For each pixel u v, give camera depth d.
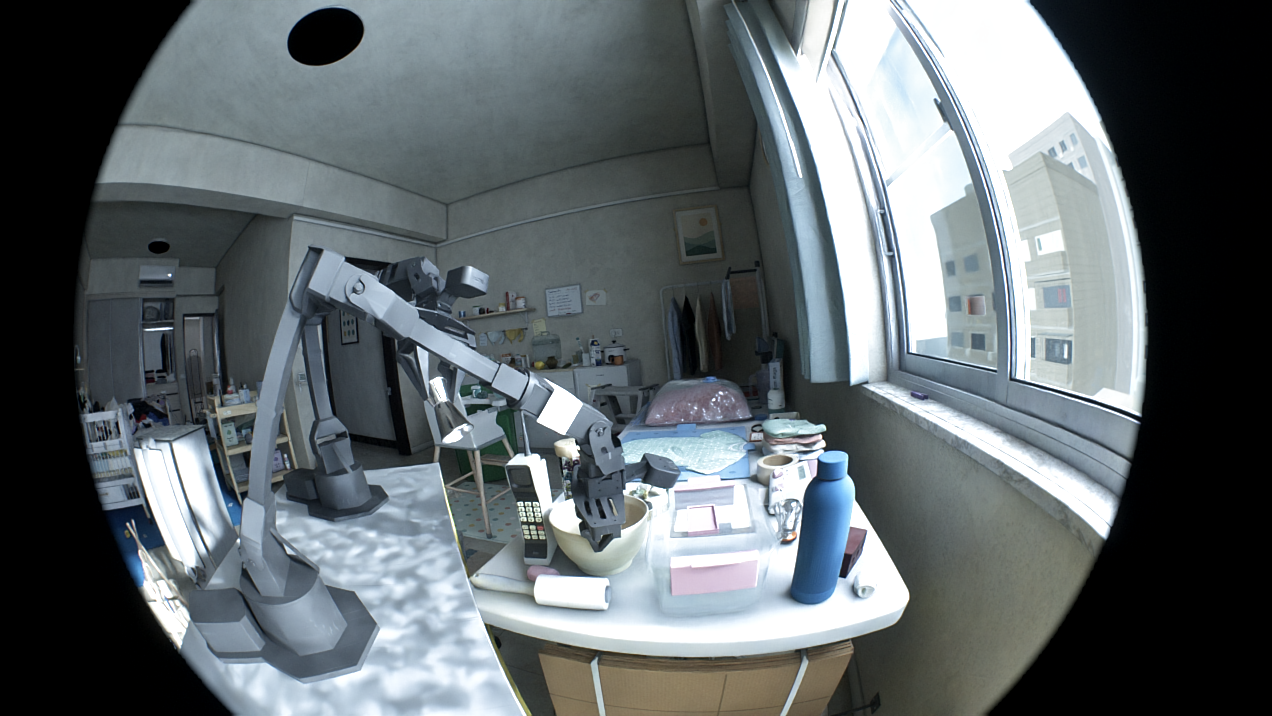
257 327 2.659
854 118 0.881
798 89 0.901
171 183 0.808
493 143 3.079
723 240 3.496
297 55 0.990
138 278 1.423
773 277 2.829
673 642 0.354
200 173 1.109
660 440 1.273
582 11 1.534
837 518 0.349
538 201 4.025
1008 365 0.342
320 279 0.248
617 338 3.828
